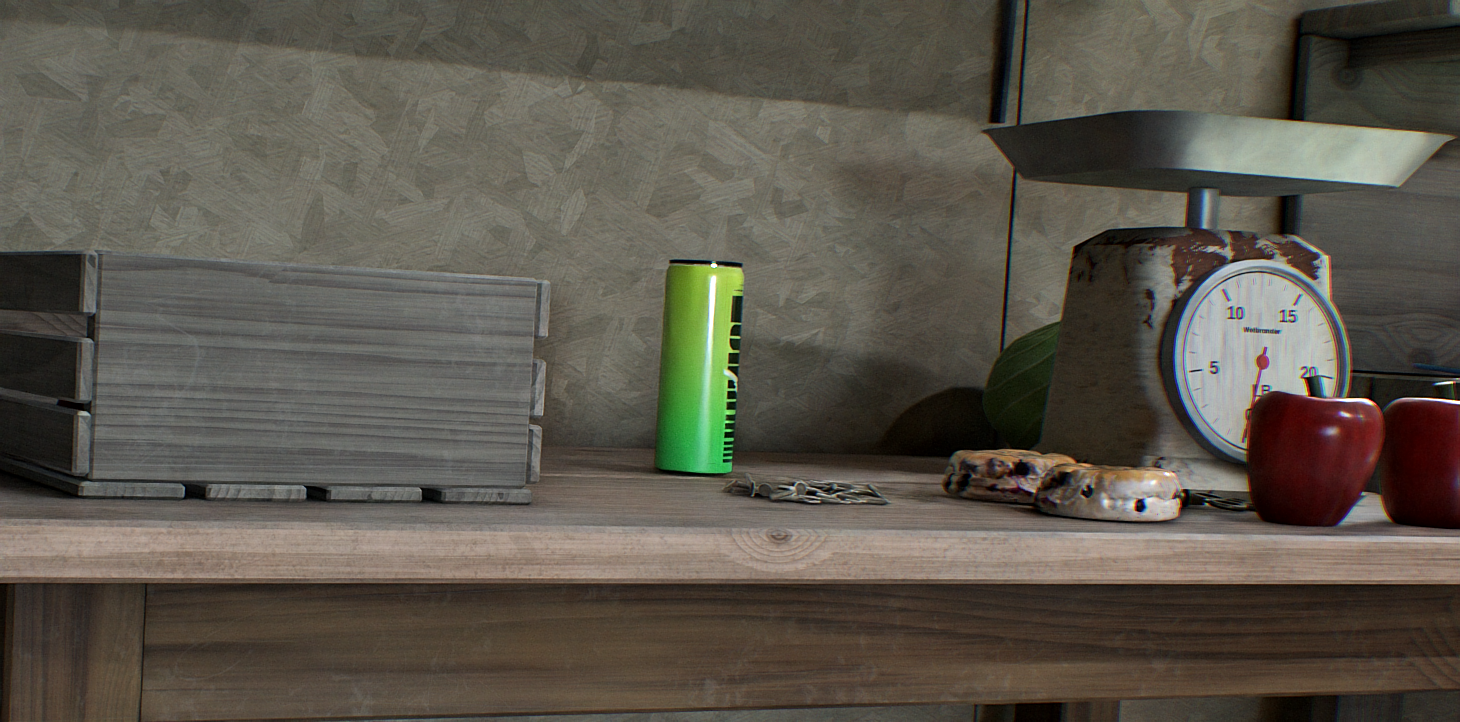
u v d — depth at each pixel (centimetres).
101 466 111.9
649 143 191.0
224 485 115.0
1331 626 139.3
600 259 190.0
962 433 207.0
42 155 169.7
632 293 191.5
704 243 194.0
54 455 114.4
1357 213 220.9
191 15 173.5
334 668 111.9
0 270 125.3
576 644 117.4
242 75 175.6
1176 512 134.8
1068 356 171.6
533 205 187.0
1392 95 221.5
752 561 115.6
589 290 189.8
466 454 120.9
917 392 204.5
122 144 172.1
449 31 182.5
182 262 112.8
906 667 126.3
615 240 190.4
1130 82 211.5
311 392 116.6
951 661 127.5
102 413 111.6
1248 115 217.8
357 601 112.1
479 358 120.7
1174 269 162.1
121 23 171.3
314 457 116.9
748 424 197.4
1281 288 162.7
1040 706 201.7
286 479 116.4
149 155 173.1
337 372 117.1
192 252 175.2
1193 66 214.5
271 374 115.5
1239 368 161.4
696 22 191.8
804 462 182.0
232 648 109.6
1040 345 193.8
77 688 105.5
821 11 196.9
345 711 112.3
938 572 120.5
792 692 123.3
